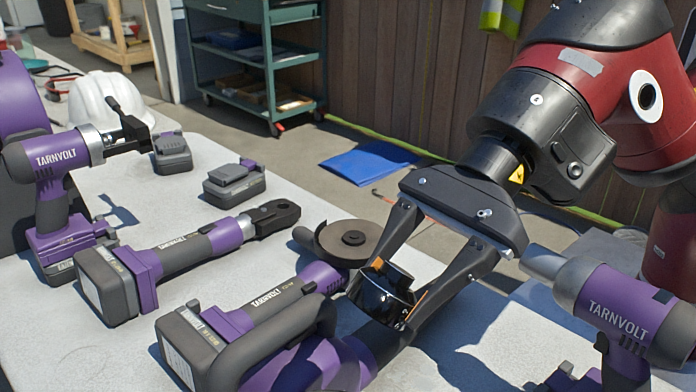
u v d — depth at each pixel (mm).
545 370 662
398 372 656
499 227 332
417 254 881
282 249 890
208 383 442
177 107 3615
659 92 379
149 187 1081
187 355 580
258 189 1049
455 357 679
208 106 3614
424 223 2313
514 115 353
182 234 927
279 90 3386
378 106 3065
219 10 3013
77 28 4833
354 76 3117
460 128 2692
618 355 482
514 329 726
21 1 5698
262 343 459
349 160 2808
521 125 349
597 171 361
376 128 3146
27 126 822
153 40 3531
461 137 2709
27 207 852
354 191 2568
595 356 683
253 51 3224
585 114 358
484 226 337
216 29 3706
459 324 733
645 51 368
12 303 761
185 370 600
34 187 847
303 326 490
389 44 2829
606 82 359
